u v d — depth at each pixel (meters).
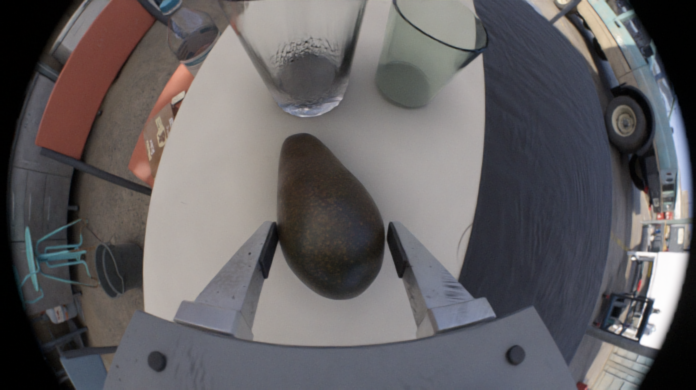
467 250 0.175
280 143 0.169
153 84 0.861
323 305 0.165
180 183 0.160
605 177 0.213
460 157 0.181
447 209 0.177
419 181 0.176
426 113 0.180
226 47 0.169
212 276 0.158
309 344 0.162
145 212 0.830
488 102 0.187
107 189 0.799
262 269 0.093
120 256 0.618
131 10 0.149
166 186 0.158
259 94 0.170
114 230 0.794
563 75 0.214
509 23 0.207
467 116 0.184
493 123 0.186
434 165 0.178
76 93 0.130
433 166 0.178
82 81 0.133
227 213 0.163
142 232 0.822
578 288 0.191
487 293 0.175
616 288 1.156
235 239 0.162
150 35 0.864
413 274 0.088
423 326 0.070
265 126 0.169
